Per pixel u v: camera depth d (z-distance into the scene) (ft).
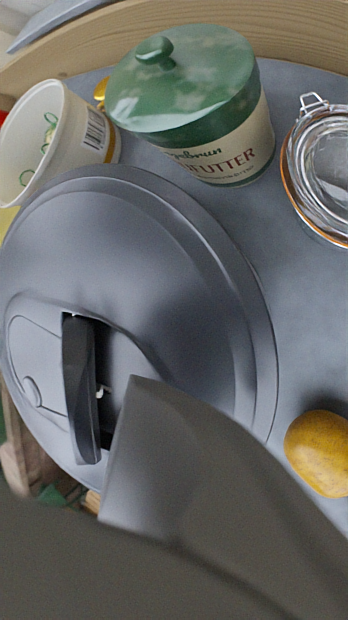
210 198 0.734
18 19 0.514
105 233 0.394
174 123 0.332
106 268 0.399
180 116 0.321
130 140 0.822
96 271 0.408
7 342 0.606
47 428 0.602
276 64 0.496
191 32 0.259
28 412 0.653
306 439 0.545
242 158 0.496
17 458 3.396
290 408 0.725
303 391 0.697
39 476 4.424
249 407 0.341
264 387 0.330
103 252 0.398
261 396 0.333
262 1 0.221
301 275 0.651
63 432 0.555
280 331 0.708
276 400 0.328
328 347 0.643
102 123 0.712
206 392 0.359
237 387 0.341
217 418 0.179
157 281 0.364
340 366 0.630
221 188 0.703
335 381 0.643
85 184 0.411
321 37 0.276
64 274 0.445
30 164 0.924
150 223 0.359
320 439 0.520
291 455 0.569
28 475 4.014
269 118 0.433
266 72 0.525
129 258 0.379
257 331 0.323
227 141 0.412
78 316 0.458
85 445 0.349
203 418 0.172
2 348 0.664
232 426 0.167
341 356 0.625
